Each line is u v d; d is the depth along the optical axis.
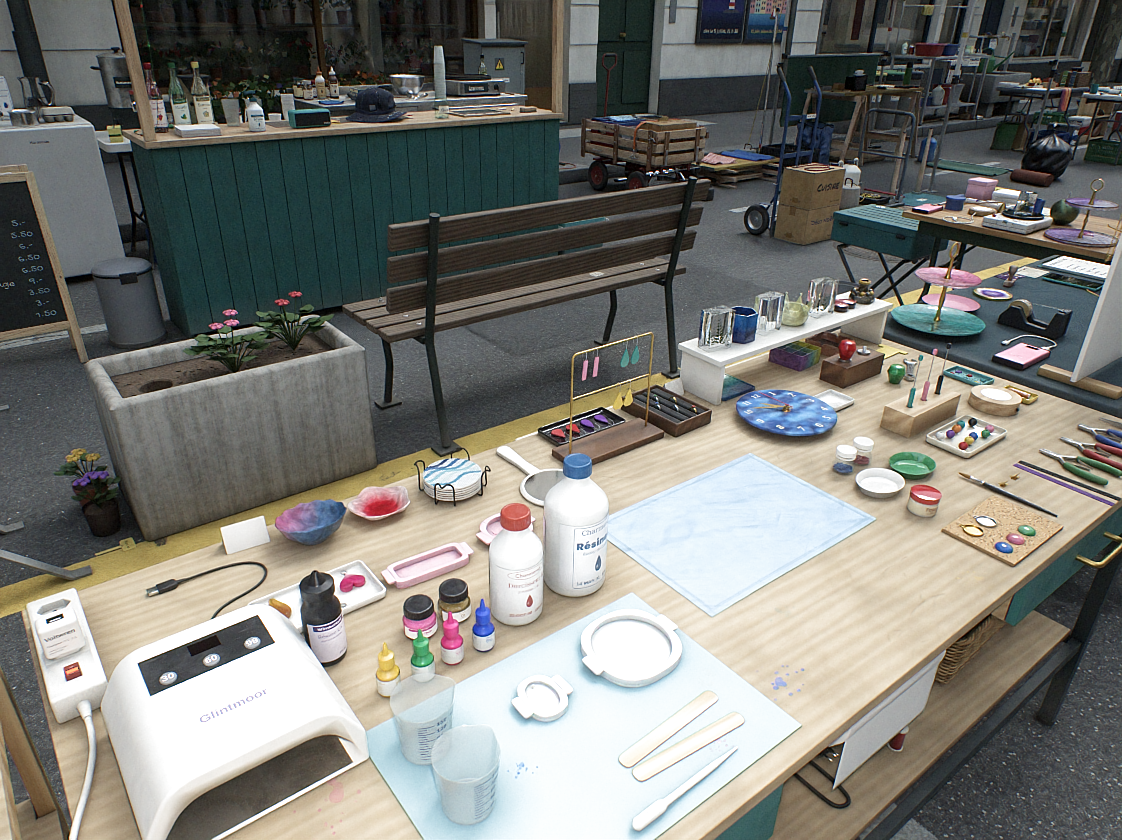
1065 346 1.898
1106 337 1.679
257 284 3.848
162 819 0.689
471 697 0.897
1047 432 1.503
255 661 0.815
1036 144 7.882
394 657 0.953
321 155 3.802
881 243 3.659
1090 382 1.666
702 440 1.452
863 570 1.119
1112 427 1.526
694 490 1.296
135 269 3.575
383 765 0.815
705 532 1.193
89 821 0.756
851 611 1.041
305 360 2.462
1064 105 9.505
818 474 1.351
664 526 1.204
